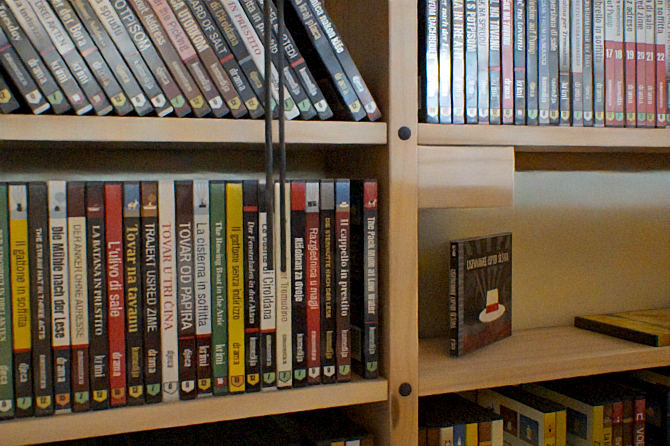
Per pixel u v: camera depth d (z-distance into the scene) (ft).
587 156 3.314
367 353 2.426
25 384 2.060
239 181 2.241
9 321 2.033
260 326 2.292
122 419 2.129
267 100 1.935
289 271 2.308
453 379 2.514
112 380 2.141
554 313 3.292
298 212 2.311
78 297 2.092
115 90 2.097
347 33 2.651
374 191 2.406
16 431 2.030
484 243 2.854
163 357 2.190
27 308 2.052
